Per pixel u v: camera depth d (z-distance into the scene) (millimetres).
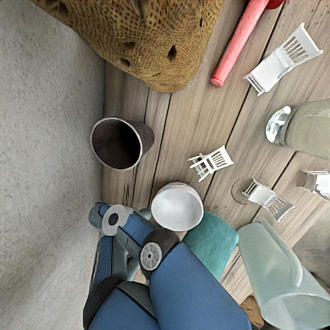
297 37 148
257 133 255
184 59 116
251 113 243
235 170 288
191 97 245
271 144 259
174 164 300
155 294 75
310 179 274
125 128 255
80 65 198
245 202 314
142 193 342
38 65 148
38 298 239
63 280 297
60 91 179
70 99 197
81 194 280
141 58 96
